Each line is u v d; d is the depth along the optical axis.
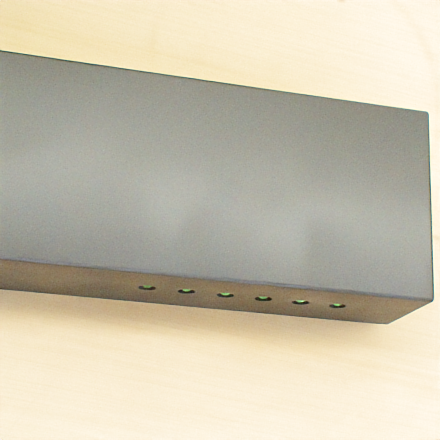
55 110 0.199
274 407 0.221
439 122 0.251
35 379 0.210
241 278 0.199
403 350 0.232
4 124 0.196
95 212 0.196
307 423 0.221
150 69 0.236
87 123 0.200
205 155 0.205
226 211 0.202
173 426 0.214
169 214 0.199
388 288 0.206
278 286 0.201
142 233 0.197
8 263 0.191
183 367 0.218
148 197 0.199
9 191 0.193
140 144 0.202
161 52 0.238
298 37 0.248
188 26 0.242
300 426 0.221
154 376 0.216
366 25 0.254
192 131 0.205
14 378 0.209
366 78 0.250
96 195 0.197
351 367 0.228
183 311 0.222
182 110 0.206
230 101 0.209
